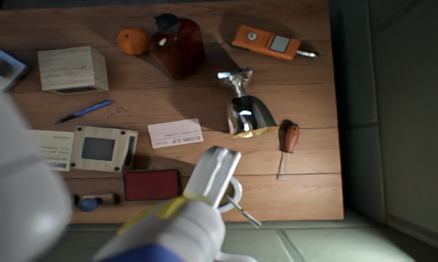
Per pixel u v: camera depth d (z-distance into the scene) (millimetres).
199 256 165
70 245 452
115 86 588
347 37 640
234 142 574
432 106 389
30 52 598
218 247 218
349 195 666
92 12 600
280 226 534
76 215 573
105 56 593
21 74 585
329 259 375
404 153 456
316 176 565
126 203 572
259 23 589
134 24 596
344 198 695
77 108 587
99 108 586
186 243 166
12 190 66
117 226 558
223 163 273
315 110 574
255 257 387
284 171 553
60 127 585
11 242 63
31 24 602
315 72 579
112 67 591
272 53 560
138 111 583
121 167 511
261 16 590
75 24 599
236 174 570
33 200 70
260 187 567
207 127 577
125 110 584
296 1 590
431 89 390
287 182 566
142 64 590
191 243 171
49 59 527
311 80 578
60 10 602
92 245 450
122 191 573
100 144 515
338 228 514
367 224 530
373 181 555
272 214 563
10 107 81
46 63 527
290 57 558
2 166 67
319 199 562
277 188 566
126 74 589
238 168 570
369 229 500
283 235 483
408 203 451
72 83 523
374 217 556
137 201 571
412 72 427
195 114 580
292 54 556
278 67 582
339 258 377
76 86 523
